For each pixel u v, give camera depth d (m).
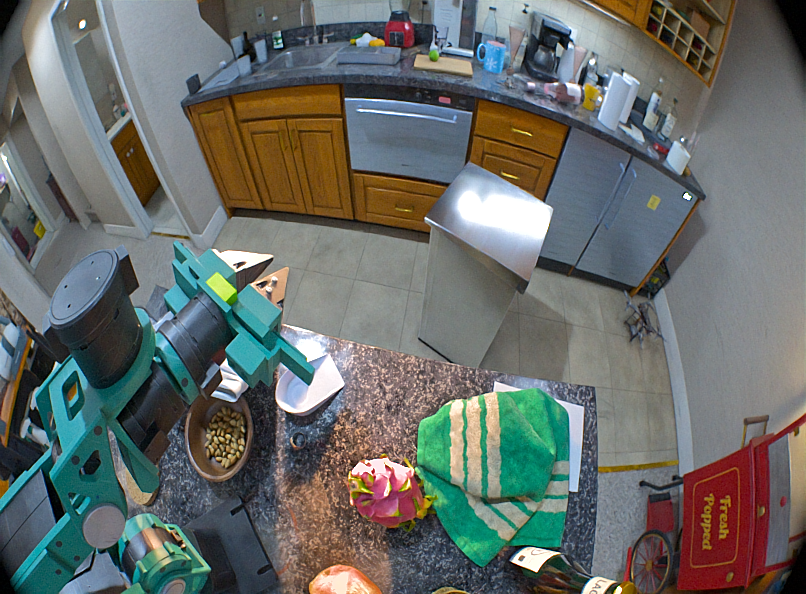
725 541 0.313
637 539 0.881
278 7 1.249
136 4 0.578
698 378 1.037
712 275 0.990
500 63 1.087
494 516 0.321
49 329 0.066
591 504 0.327
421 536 0.328
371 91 1.119
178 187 1.383
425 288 1.162
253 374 0.196
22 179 1.234
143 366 0.126
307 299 1.599
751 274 0.639
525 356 1.438
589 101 1.008
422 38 1.342
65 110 0.799
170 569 0.160
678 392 1.201
